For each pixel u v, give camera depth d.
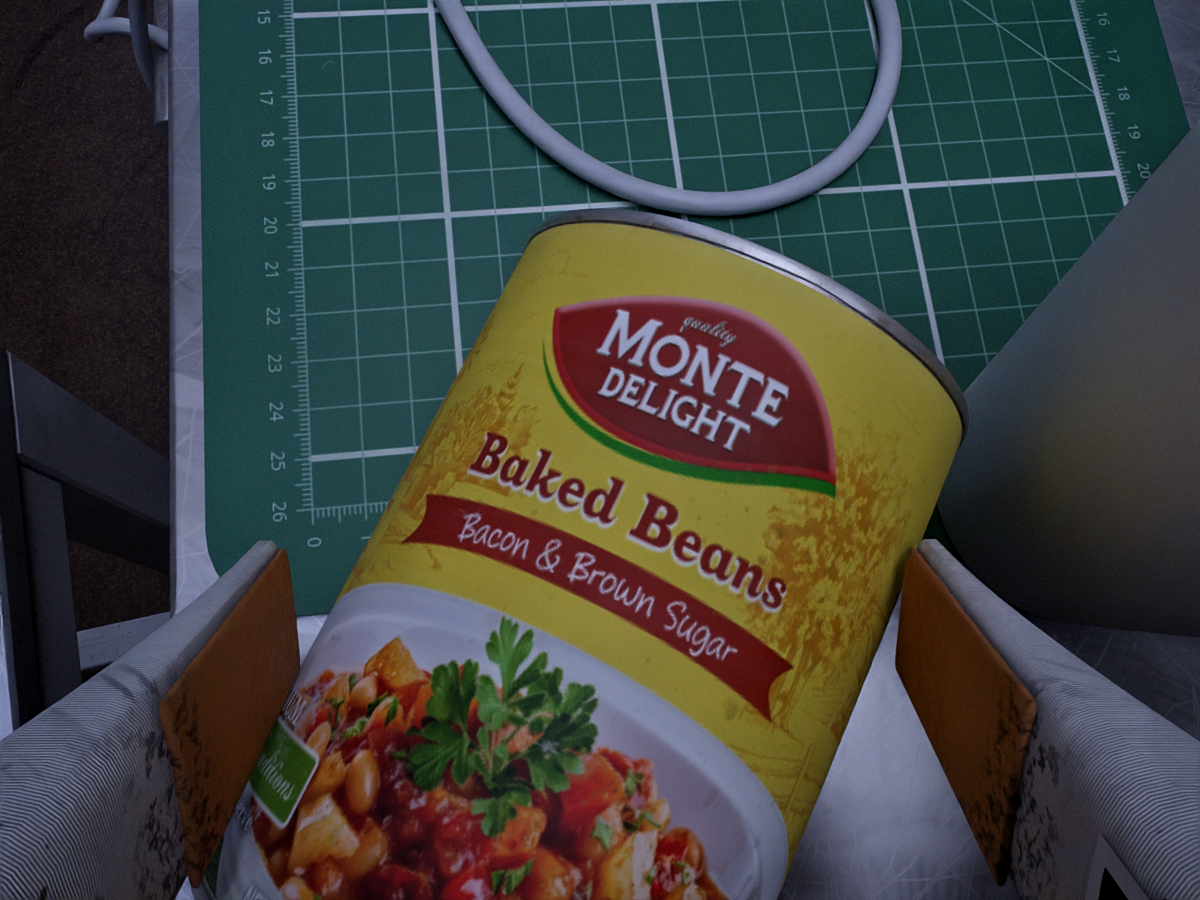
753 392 0.120
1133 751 0.084
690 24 0.223
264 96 0.210
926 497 0.136
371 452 0.192
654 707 0.112
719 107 0.218
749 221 0.211
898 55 0.219
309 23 0.215
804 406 0.121
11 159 1.163
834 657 0.125
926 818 0.186
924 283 0.211
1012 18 0.230
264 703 0.120
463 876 0.107
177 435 0.193
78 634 0.838
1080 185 0.220
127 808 0.088
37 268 1.131
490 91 0.211
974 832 0.107
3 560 0.280
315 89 0.211
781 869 0.127
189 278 0.201
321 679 0.126
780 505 0.119
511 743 0.110
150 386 1.107
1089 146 0.223
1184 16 0.238
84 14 1.219
